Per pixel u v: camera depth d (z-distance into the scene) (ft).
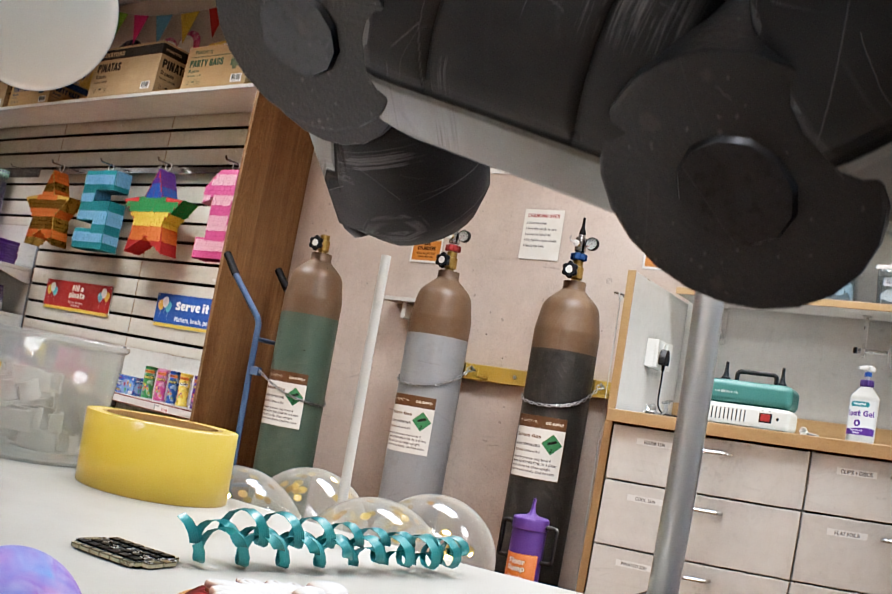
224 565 1.373
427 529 3.996
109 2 3.491
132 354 15.411
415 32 0.254
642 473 8.662
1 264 16.813
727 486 8.223
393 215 0.458
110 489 1.832
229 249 12.936
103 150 17.031
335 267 13.600
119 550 1.258
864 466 7.630
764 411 8.496
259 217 13.388
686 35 0.225
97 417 1.880
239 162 14.964
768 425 8.454
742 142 0.218
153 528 1.554
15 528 1.294
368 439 12.724
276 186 13.632
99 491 1.826
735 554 8.054
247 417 13.484
